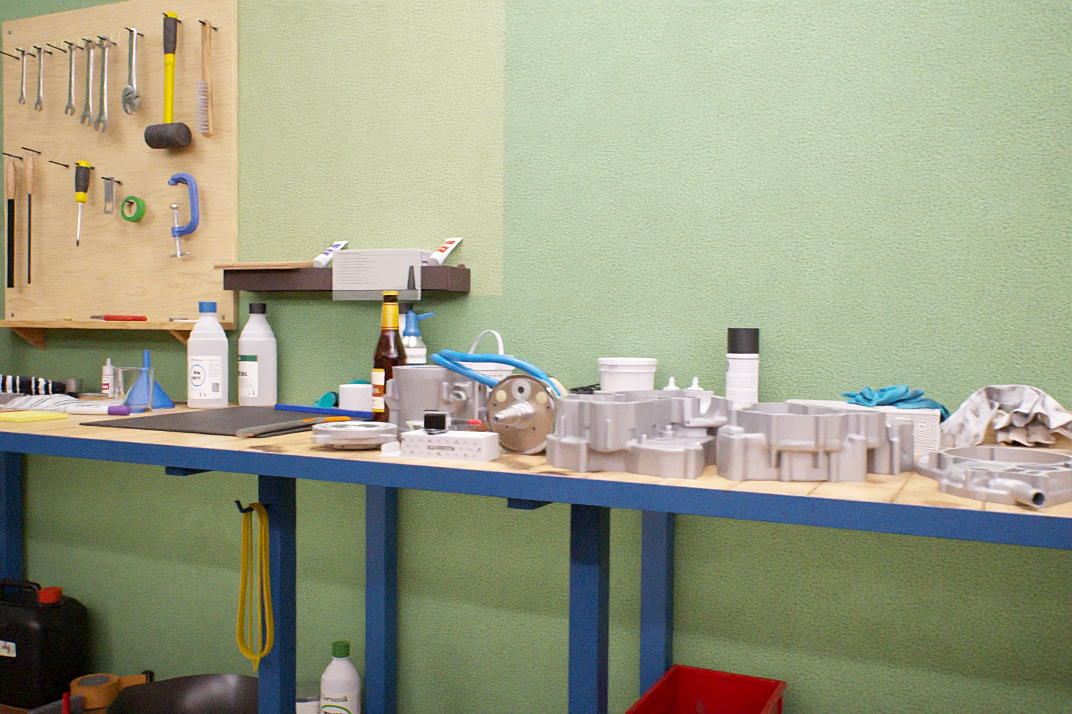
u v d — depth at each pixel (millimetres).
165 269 2457
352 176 2239
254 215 2359
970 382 1716
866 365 1787
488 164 2094
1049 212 1657
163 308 2463
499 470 1345
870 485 1246
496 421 1423
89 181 2524
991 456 1364
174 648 2505
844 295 1799
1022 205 1674
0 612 2459
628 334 1974
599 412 1313
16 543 2678
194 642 2476
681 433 1417
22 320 2503
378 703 2161
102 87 2474
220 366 2207
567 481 1297
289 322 2324
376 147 2210
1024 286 1676
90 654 2630
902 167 1752
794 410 1435
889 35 1754
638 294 1963
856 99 1781
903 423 1360
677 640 1950
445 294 2147
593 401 1344
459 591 2153
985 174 1696
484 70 2092
